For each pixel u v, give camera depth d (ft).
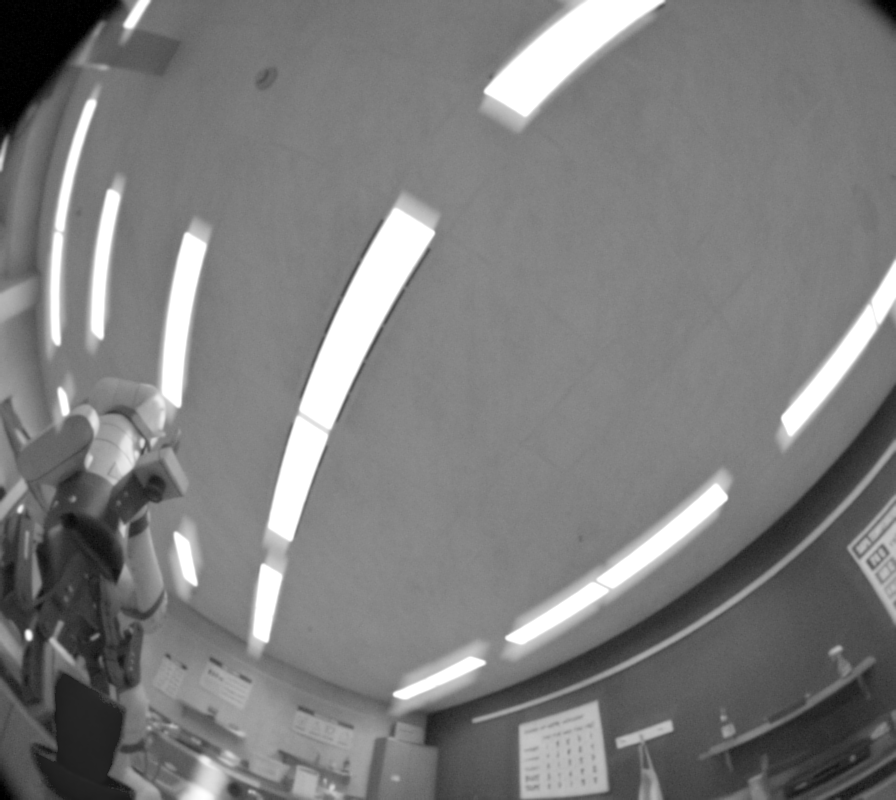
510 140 2.919
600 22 1.641
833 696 3.196
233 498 6.349
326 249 3.660
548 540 6.770
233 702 9.571
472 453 5.579
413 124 2.740
